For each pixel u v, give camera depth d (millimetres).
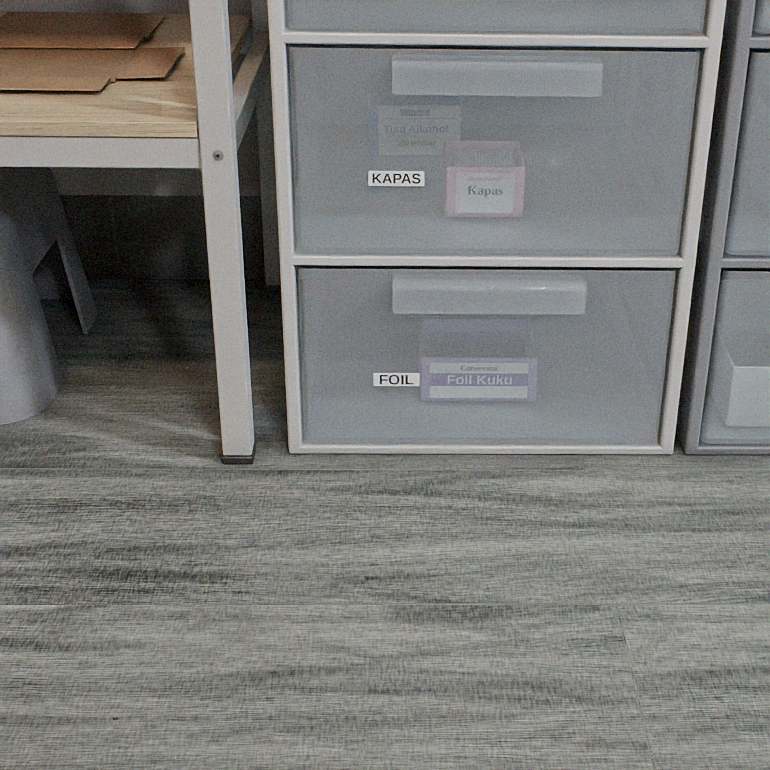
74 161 980
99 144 974
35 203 1224
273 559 985
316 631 909
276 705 840
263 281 1465
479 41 957
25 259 1178
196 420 1176
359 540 1009
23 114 978
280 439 1148
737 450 1132
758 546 1010
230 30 1246
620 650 895
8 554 985
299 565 979
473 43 958
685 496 1074
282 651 889
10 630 904
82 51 1152
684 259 1044
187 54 1156
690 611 935
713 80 975
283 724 825
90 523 1025
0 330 1142
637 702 848
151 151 977
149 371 1262
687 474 1105
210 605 933
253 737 814
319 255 1039
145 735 814
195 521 1029
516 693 854
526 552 998
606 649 896
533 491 1077
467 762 797
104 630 906
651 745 813
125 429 1159
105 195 1418
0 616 918
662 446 1129
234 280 1027
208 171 983
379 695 850
